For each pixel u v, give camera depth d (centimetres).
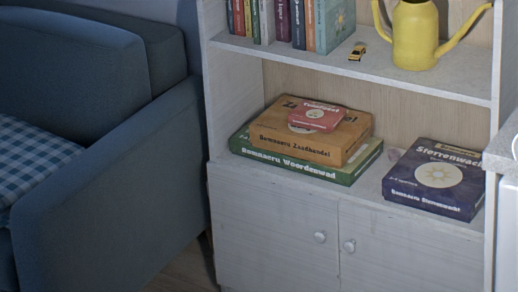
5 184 263.7
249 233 281.4
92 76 287.2
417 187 251.3
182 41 301.8
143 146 271.8
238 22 268.0
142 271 279.6
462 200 245.3
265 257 281.4
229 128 284.9
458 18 255.8
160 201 281.4
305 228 269.7
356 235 261.2
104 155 263.2
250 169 275.4
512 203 196.4
